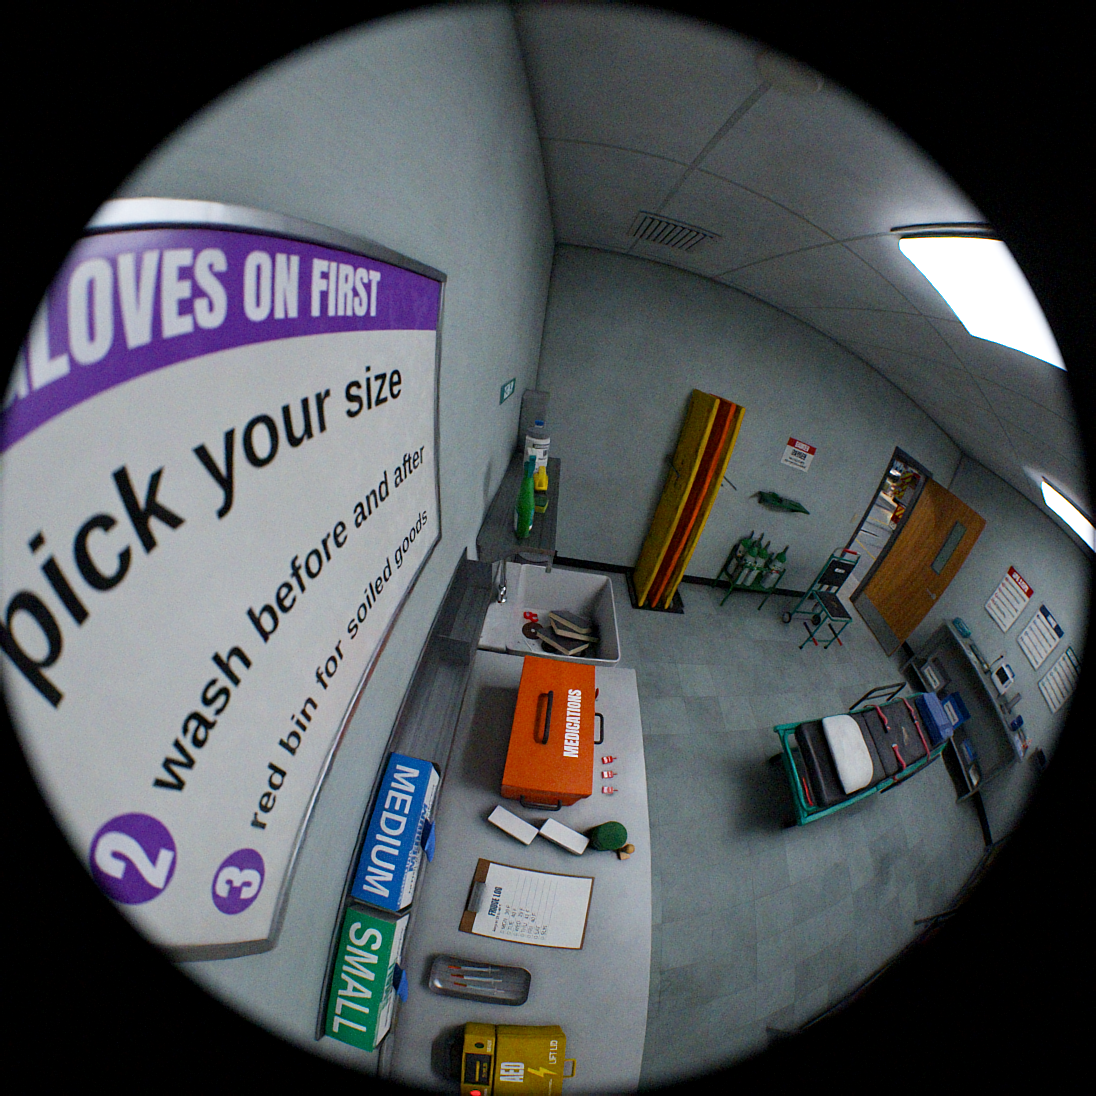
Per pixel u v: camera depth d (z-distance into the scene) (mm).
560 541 2970
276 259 95
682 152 400
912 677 2053
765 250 832
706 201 640
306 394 171
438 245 283
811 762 962
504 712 988
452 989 254
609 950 381
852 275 609
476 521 924
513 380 1116
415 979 259
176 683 87
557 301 1800
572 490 2659
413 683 505
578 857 620
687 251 1180
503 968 330
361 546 295
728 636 2570
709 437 1996
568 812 733
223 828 87
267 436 146
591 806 751
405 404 331
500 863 588
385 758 382
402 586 419
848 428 1949
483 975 305
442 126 144
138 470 64
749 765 1582
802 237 577
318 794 201
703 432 1906
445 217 265
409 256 238
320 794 204
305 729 203
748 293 1530
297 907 122
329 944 132
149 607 75
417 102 90
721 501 2570
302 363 157
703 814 1342
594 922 456
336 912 176
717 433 1896
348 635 283
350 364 210
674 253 1302
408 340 292
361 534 292
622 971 320
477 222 361
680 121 267
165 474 80
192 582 104
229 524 128
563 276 1688
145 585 73
